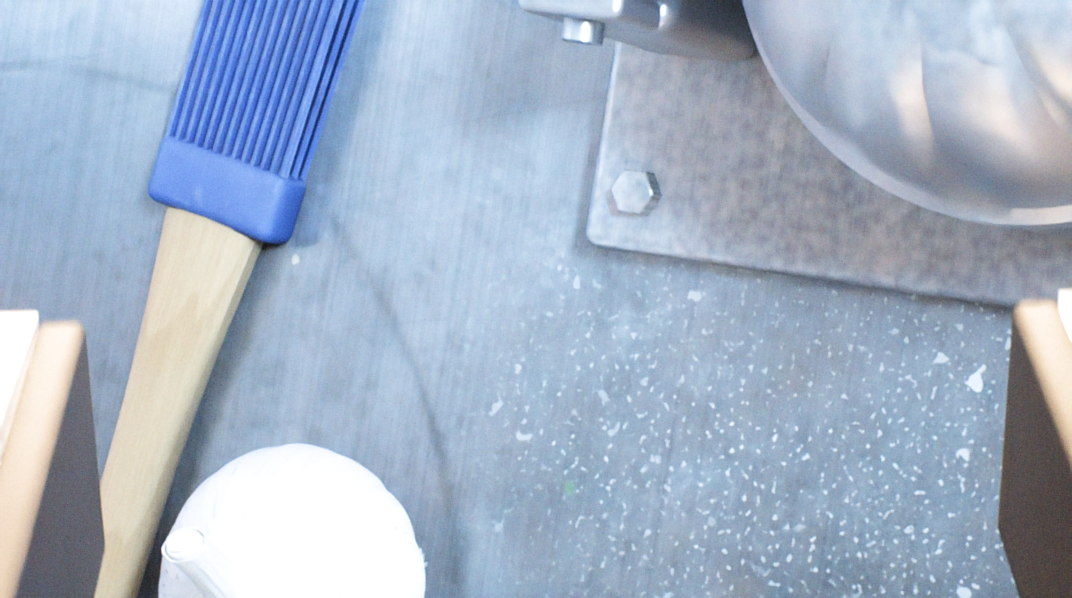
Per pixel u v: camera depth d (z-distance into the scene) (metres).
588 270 0.581
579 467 0.578
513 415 0.587
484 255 0.594
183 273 0.621
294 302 0.617
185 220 0.622
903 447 0.542
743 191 0.554
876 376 0.547
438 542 0.593
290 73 0.612
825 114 0.488
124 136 0.646
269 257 0.622
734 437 0.561
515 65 0.595
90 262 0.647
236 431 0.622
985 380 0.535
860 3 0.458
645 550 0.568
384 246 0.607
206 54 0.624
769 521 0.555
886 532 0.542
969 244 0.529
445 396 0.595
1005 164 0.461
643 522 0.569
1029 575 0.115
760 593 0.554
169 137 0.626
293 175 0.613
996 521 0.531
